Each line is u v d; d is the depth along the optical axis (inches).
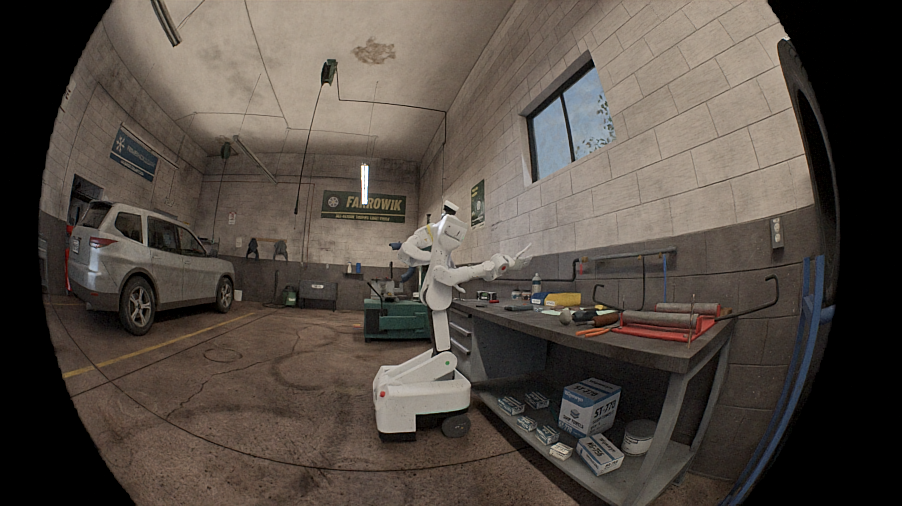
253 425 44.30
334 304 255.15
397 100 193.87
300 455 39.21
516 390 67.81
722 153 25.72
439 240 60.36
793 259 9.89
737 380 17.42
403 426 51.82
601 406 38.14
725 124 23.53
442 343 64.99
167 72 91.05
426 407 54.00
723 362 20.40
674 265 38.20
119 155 81.90
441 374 62.30
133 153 101.70
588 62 63.48
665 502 13.91
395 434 51.09
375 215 296.03
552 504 26.98
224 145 225.12
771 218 15.64
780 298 12.19
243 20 85.50
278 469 31.83
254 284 249.98
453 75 163.36
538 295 72.24
